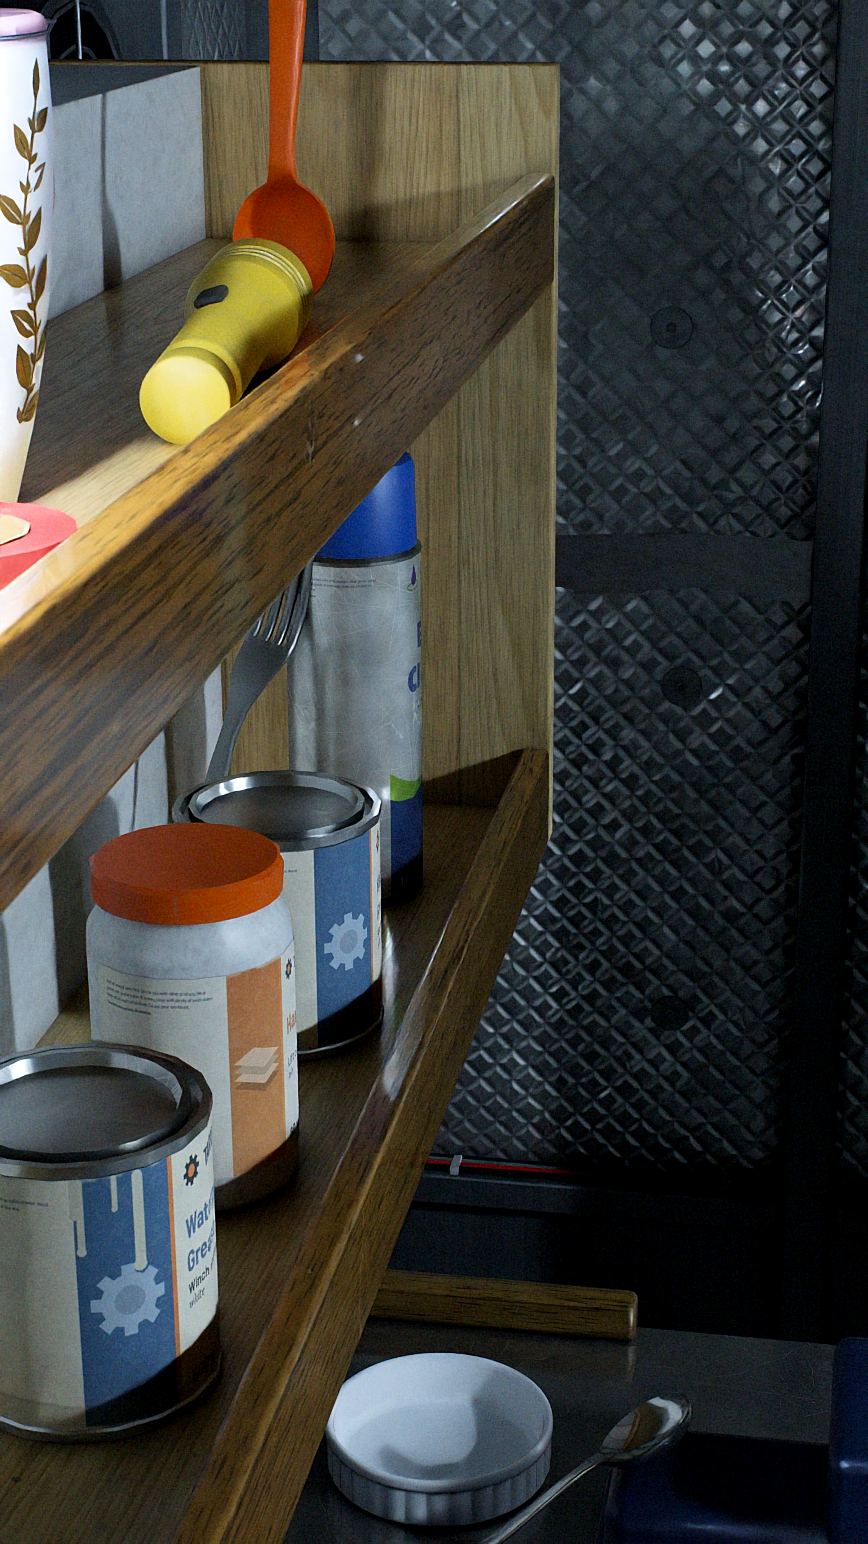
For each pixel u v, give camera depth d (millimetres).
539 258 1206
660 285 2065
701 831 2217
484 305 1051
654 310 2074
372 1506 1285
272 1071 944
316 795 1099
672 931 2251
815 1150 2240
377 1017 1100
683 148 2025
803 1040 2206
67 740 536
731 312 2063
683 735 2191
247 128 1265
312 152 1264
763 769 2188
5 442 719
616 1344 1439
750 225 2035
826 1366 1416
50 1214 785
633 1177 2327
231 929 919
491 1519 1287
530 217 1169
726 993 2264
